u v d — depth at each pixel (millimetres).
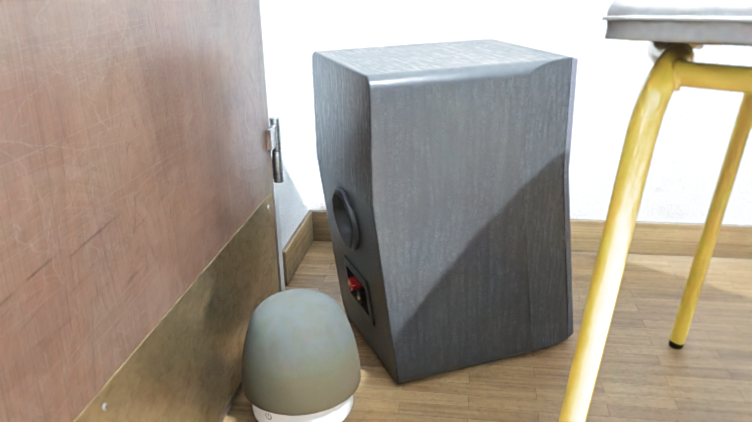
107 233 531
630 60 1105
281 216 1099
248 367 751
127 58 552
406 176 762
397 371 845
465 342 868
